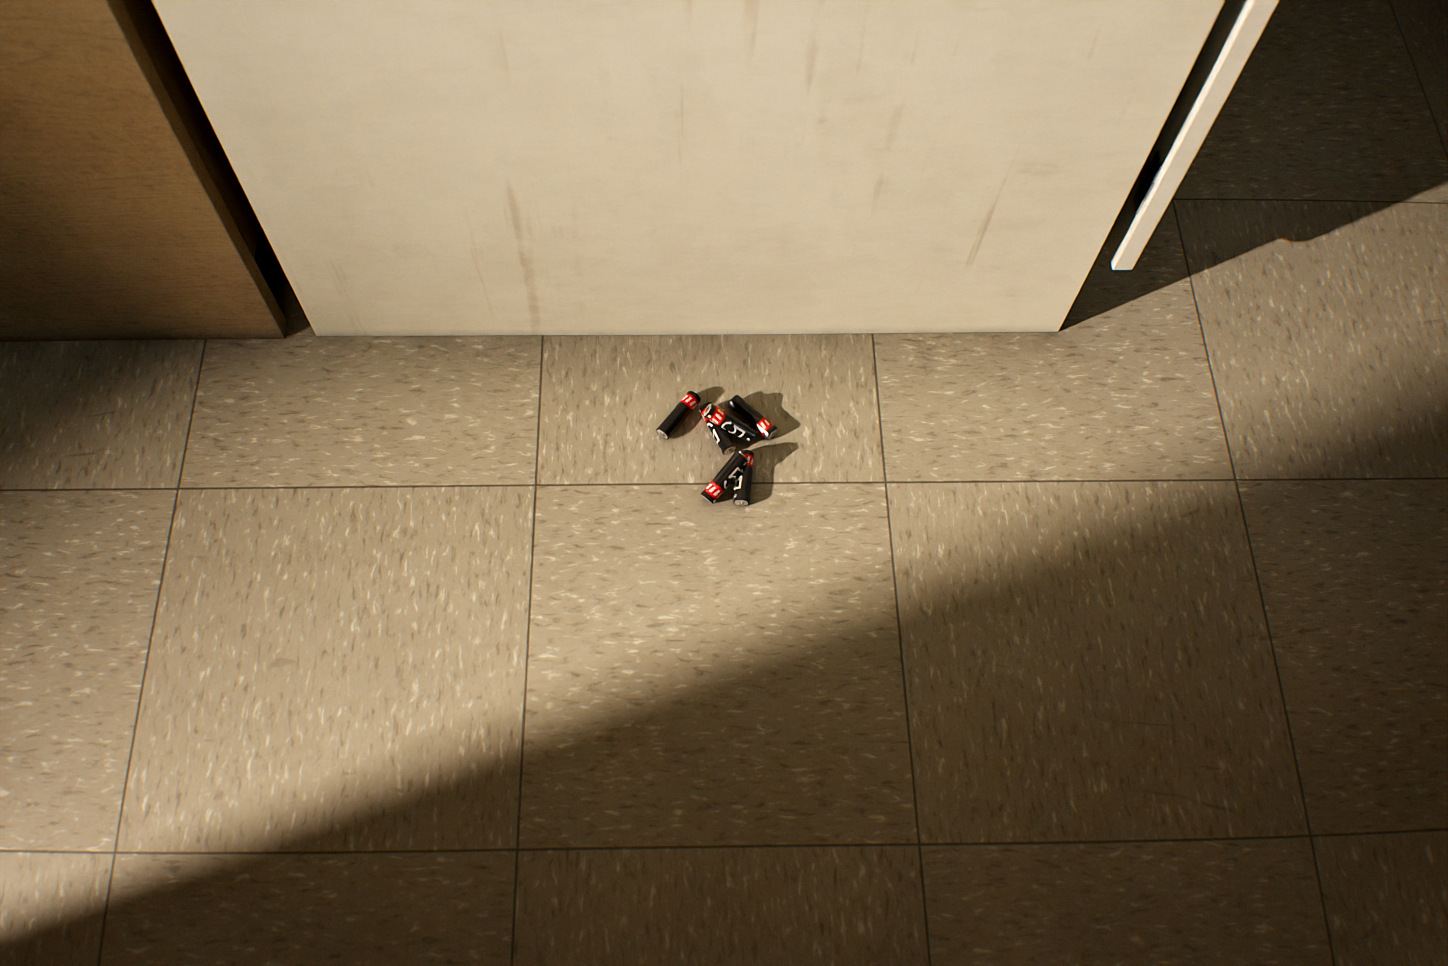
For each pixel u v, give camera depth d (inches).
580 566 41.32
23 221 38.48
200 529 41.75
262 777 38.21
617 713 39.18
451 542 41.64
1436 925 36.60
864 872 37.20
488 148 36.04
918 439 43.55
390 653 39.95
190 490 42.37
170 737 38.70
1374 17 52.81
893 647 40.23
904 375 44.68
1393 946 36.35
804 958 36.14
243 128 35.12
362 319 44.10
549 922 36.49
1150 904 36.89
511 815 37.80
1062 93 34.34
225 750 38.55
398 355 44.78
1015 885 37.09
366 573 41.13
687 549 41.63
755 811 37.93
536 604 40.72
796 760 38.61
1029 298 43.51
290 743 38.67
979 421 43.89
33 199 37.52
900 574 41.34
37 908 36.39
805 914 36.67
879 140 35.97
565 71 33.31
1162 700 39.60
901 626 40.55
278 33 31.92
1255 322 45.84
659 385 44.38
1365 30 52.45
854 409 44.04
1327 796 38.31
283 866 37.07
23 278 41.25
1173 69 33.53
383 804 37.90
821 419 43.85
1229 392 44.53
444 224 39.23
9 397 43.85
